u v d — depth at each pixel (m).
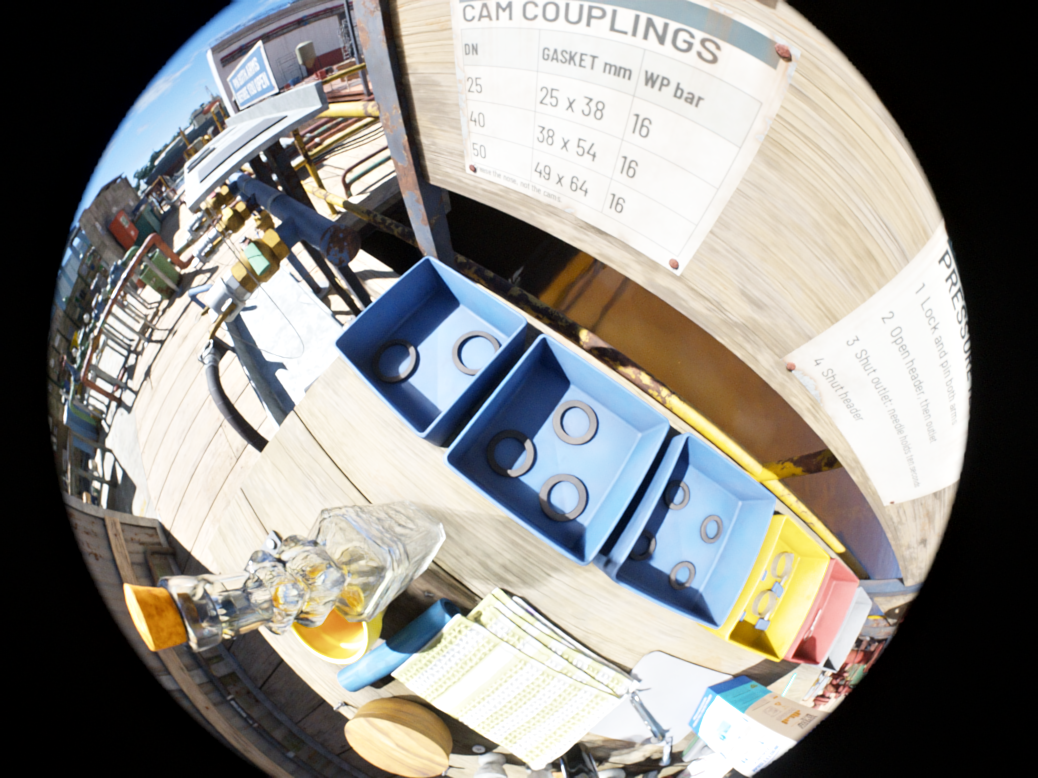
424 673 0.199
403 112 0.179
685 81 0.071
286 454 0.314
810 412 0.151
